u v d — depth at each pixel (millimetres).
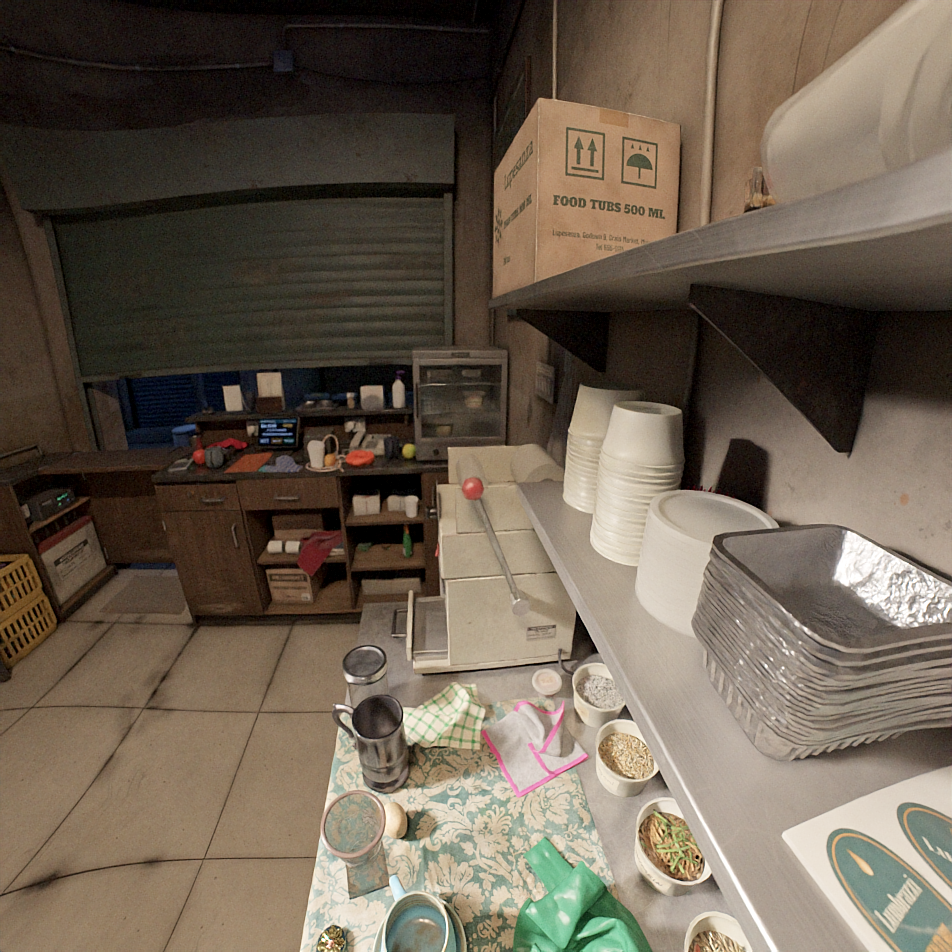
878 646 160
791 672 184
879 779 196
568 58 943
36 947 917
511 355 1903
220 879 1025
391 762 588
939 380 254
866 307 280
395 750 588
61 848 1072
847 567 265
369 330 2392
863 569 252
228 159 1890
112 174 1809
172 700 1629
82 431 2378
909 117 109
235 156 1891
